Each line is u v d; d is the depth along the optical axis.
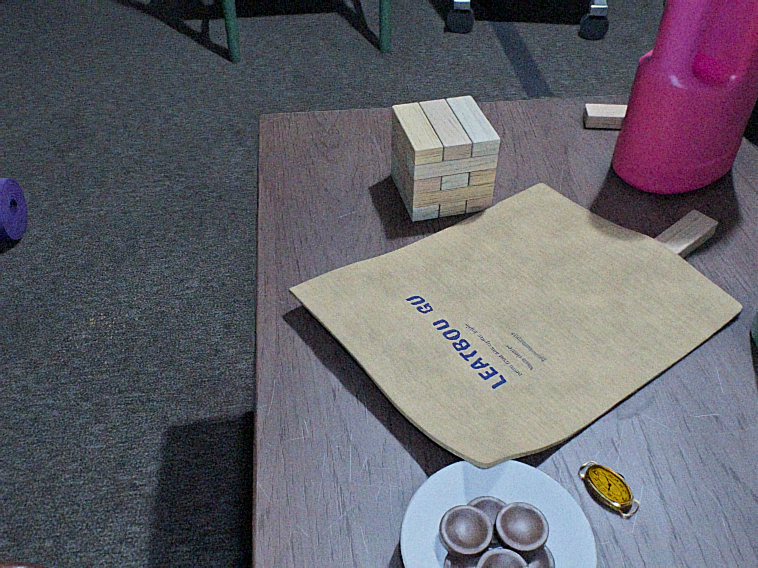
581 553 0.416
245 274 1.262
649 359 0.542
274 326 0.569
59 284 1.242
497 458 0.447
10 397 1.070
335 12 2.029
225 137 1.572
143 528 0.923
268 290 0.598
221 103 1.674
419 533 0.426
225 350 1.137
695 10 0.578
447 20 1.916
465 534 0.423
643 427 0.503
